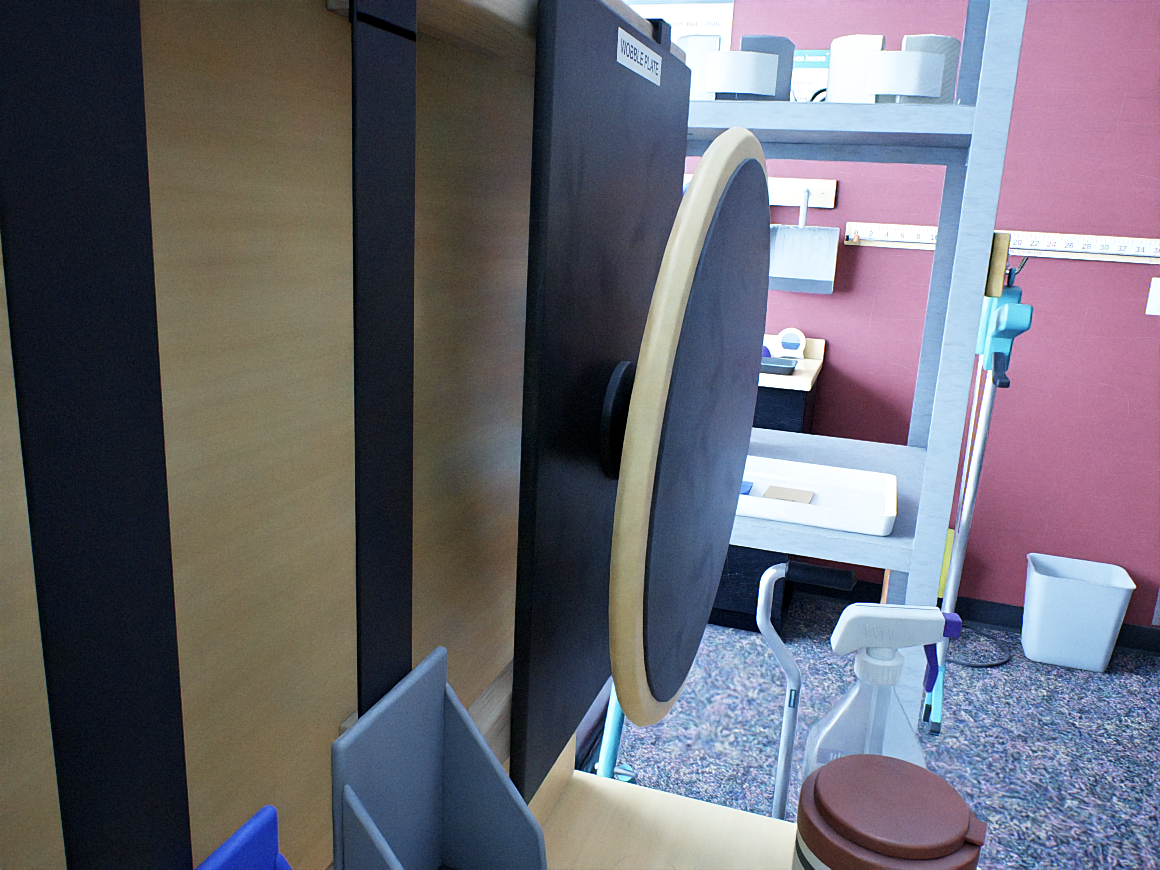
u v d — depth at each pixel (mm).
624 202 558
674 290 417
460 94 520
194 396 346
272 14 361
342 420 446
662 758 2343
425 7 378
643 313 635
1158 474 2934
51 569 203
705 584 635
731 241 507
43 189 189
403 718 367
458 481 582
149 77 306
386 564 350
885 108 979
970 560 3183
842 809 610
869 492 1277
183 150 325
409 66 320
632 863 815
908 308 3072
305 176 394
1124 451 2952
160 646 239
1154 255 2785
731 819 881
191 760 370
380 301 322
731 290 534
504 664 703
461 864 420
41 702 295
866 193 3037
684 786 2232
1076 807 2219
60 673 209
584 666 604
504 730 501
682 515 500
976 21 1402
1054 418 2999
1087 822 2164
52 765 303
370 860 330
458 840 417
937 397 1021
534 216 438
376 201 311
